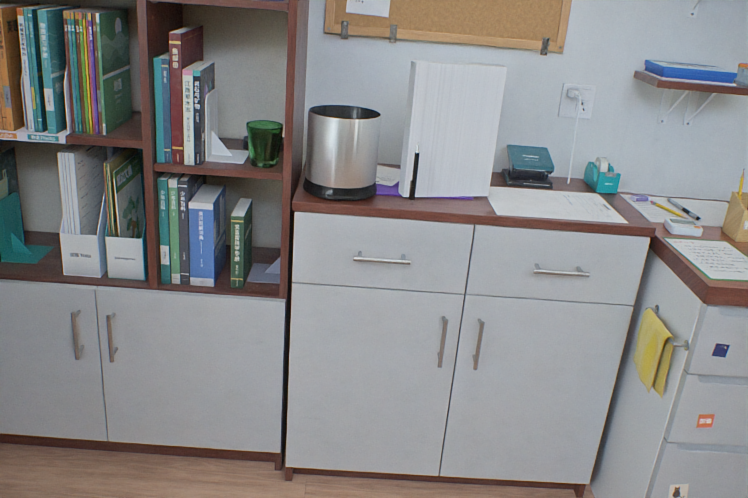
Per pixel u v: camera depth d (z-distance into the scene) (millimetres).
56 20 1453
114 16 1524
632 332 1674
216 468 1828
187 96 1493
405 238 1526
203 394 1726
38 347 1675
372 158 1510
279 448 1789
